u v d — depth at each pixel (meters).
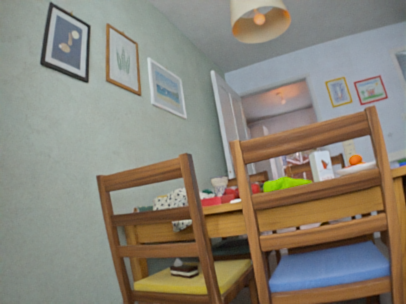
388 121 2.551
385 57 2.628
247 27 1.562
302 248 1.236
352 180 0.600
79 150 1.073
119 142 1.330
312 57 3.040
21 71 0.861
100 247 1.037
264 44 2.925
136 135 1.478
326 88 2.923
